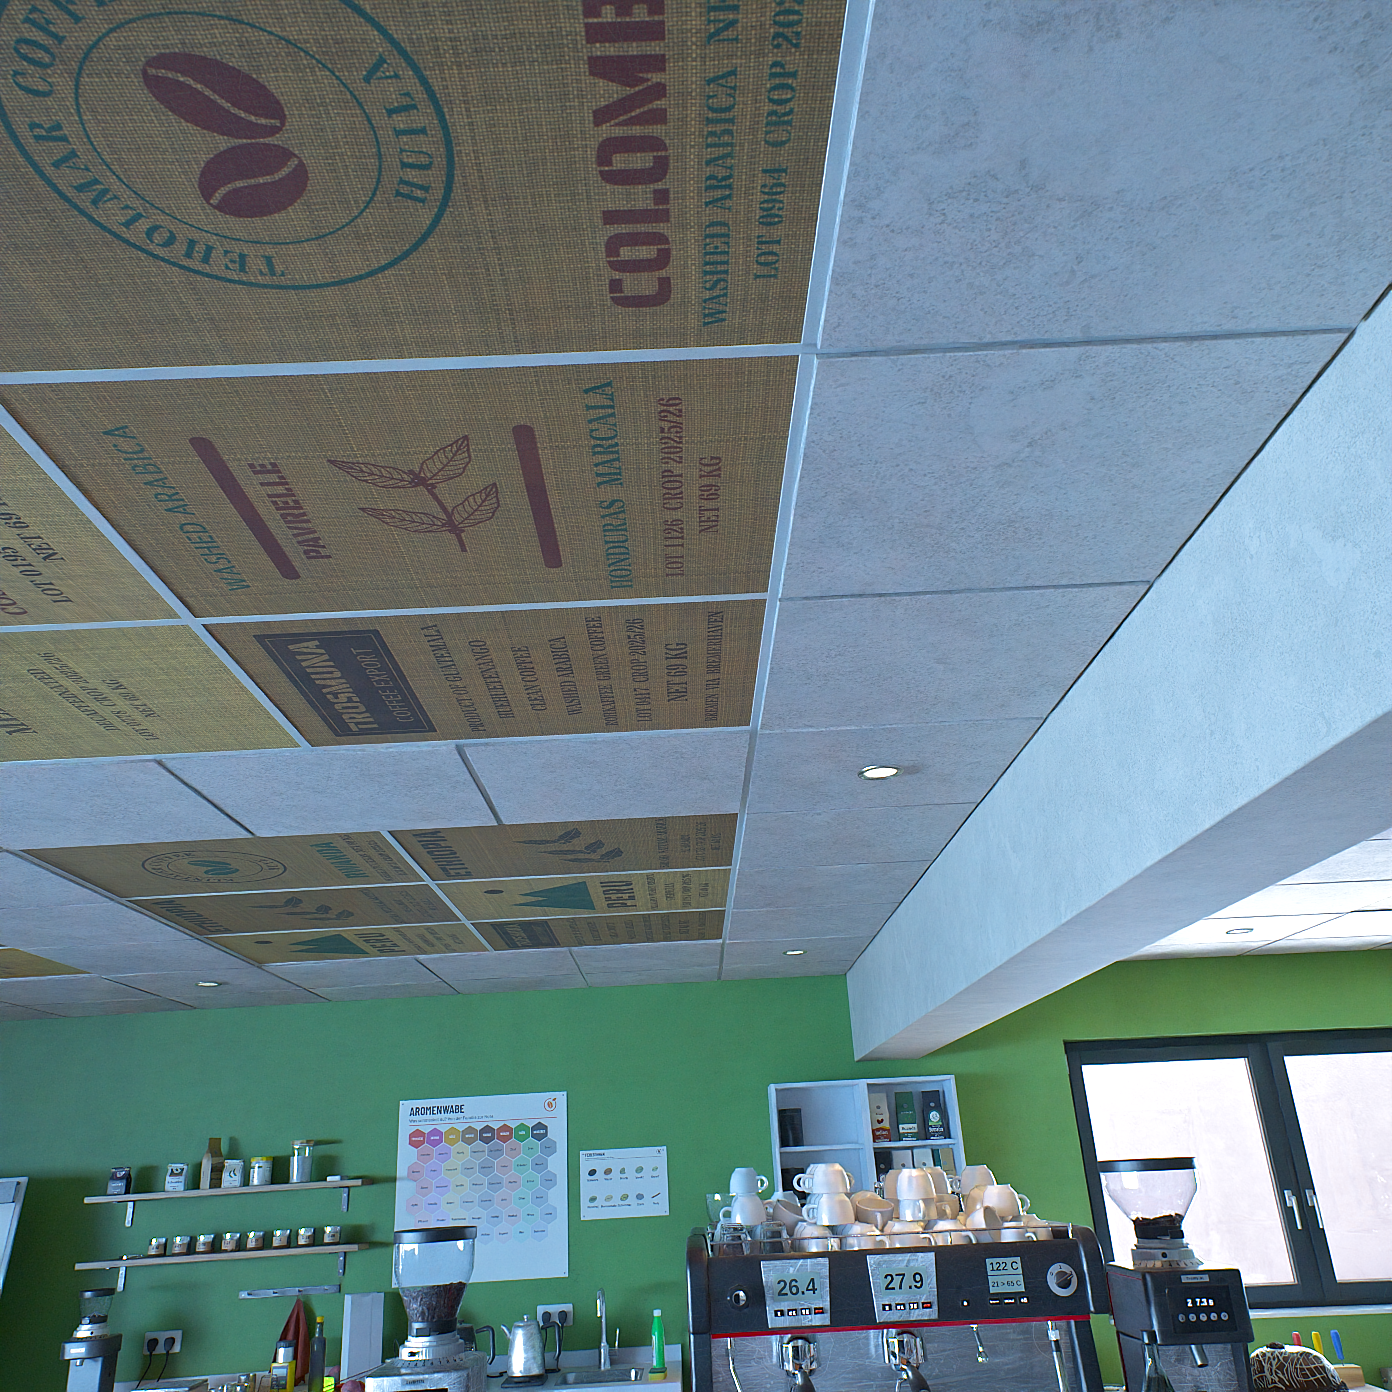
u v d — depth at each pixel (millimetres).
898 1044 4953
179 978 4947
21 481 1534
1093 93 1045
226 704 2258
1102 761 2233
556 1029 5751
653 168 1107
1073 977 3297
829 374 1390
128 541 1684
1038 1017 5774
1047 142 1091
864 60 1001
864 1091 5439
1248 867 2083
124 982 4961
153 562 1743
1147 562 1880
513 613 1957
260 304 1250
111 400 1388
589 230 1175
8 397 1375
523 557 1782
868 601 1959
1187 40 1001
